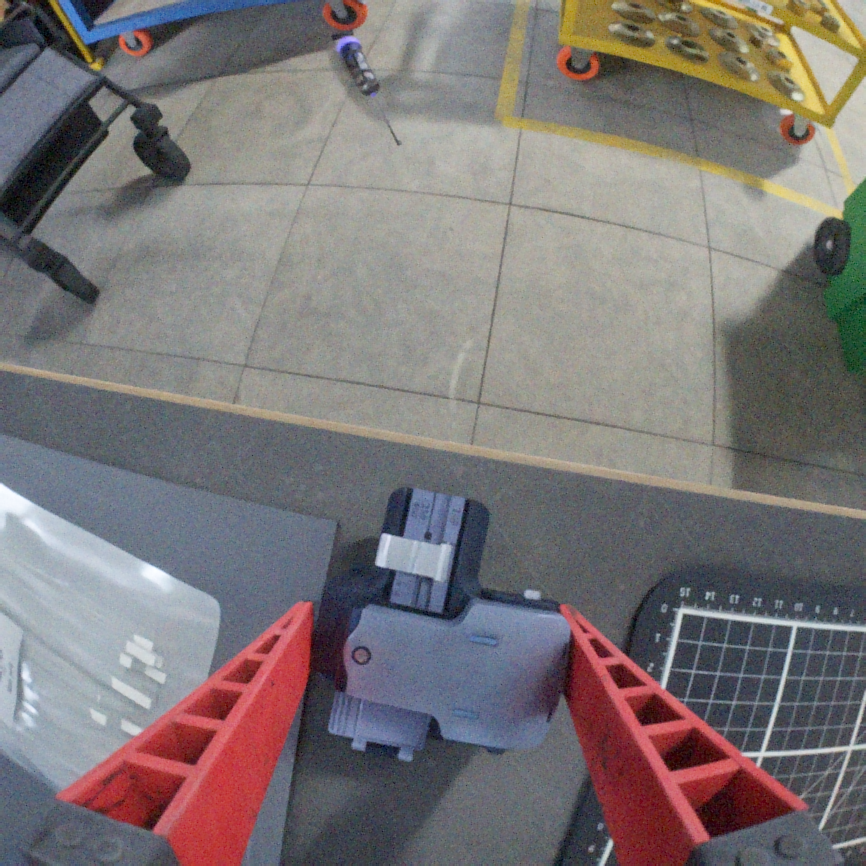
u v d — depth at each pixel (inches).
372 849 5.25
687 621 5.73
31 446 6.75
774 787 1.98
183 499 6.45
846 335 38.43
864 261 33.42
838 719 5.13
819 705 5.23
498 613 4.44
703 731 2.71
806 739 5.12
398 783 5.51
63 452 6.76
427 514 5.28
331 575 6.20
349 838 5.31
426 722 4.65
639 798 2.50
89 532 6.38
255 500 6.47
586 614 5.95
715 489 6.38
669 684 5.54
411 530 5.25
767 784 2.02
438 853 5.21
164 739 2.72
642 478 6.48
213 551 6.26
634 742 2.77
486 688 4.25
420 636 4.41
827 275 41.01
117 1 47.44
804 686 5.34
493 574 6.13
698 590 5.81
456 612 5.06
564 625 4.47
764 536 6.03
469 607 4.60
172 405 6.85
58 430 6.86
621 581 6.02
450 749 5.61
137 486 6.52
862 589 5.59
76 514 6.45
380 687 4.31
